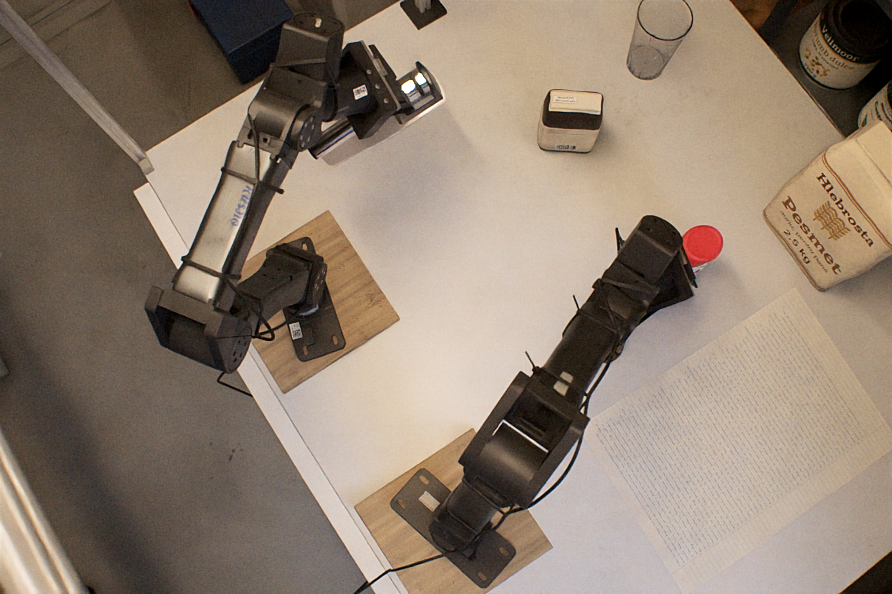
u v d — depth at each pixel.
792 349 1.258
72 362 2.005
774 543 1.190
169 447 1.957
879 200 1.018
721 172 1.326
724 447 1.223
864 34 1.473
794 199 1.176
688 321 1.269
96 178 2.119
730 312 1.272
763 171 1.327
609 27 1.388
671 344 1.261
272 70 0.882
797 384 1.245
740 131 1.343
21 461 1.947
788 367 1.251
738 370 1.251
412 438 1.229
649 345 1.260
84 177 2.120
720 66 1.371
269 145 0.856
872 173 1.016
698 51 1.378
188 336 0.881
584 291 1.280
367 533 1.196
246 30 2.029
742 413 1.235
